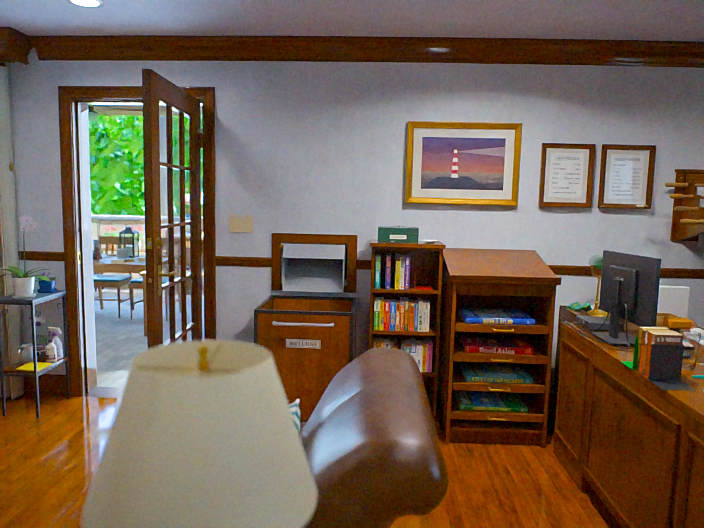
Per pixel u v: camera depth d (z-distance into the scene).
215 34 3.361
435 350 3.350
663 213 3.476
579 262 3.538
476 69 3.428
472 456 3.032
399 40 3.344
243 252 3.635
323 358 3.147
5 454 2.918
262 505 0.721
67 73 3.552
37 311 3.382
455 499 2.586
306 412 3.190
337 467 1.153
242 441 0.723
